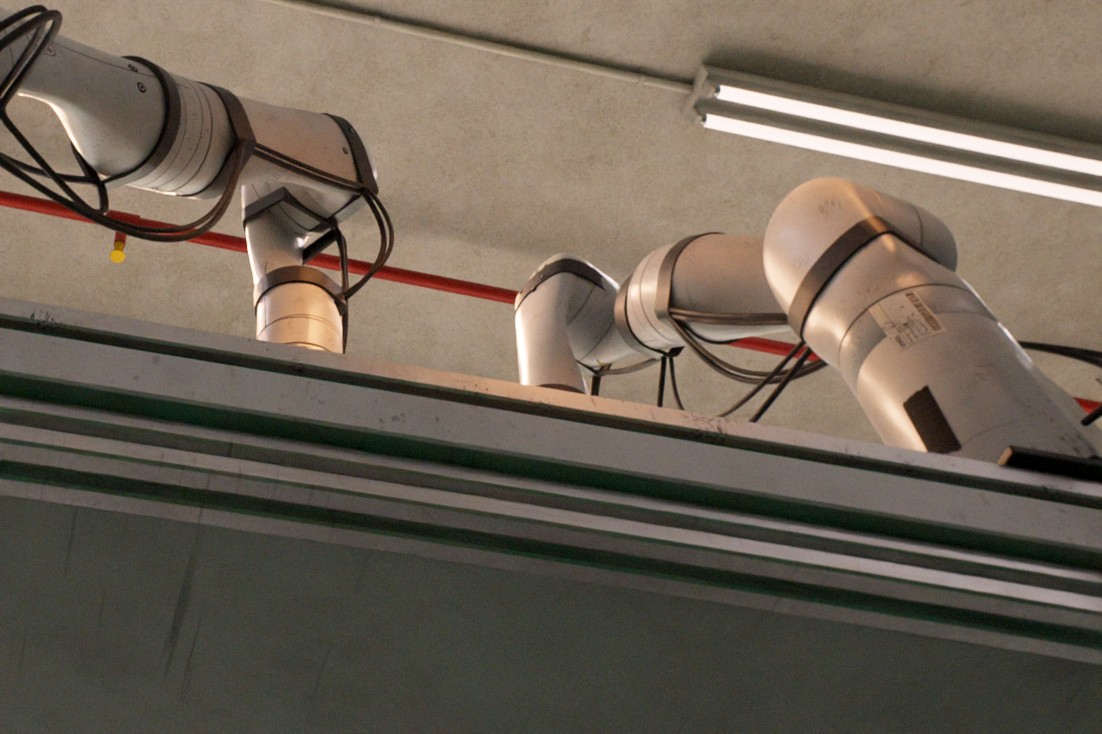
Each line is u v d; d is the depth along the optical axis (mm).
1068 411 744
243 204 1191
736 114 3007
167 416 575
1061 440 716
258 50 2958
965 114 3081
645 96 3038
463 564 628
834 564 592
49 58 893
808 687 678
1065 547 626
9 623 645
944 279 851
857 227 892
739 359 3458
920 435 773
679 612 648
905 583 594
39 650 656
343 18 2898
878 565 598
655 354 1235
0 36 858
